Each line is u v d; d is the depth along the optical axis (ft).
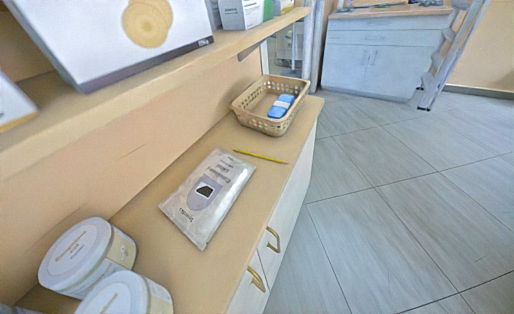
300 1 15.530
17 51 0.795
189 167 1.573
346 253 2.666
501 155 3.607
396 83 5.071
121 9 0.564
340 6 5.651
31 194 0.927
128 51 0.605
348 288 2.361
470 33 3.794
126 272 0.737
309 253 2.725
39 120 0.437
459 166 3.547
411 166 3.688
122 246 0.966
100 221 0.935
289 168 1.426
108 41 0.553
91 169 1.134
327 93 6.497
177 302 0.871
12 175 0.362
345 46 5.324
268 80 2.394
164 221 1.209
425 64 4.488
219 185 1.330
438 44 5.085
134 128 1.307
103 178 1.204
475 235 2.620
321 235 2.897
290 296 2.372
